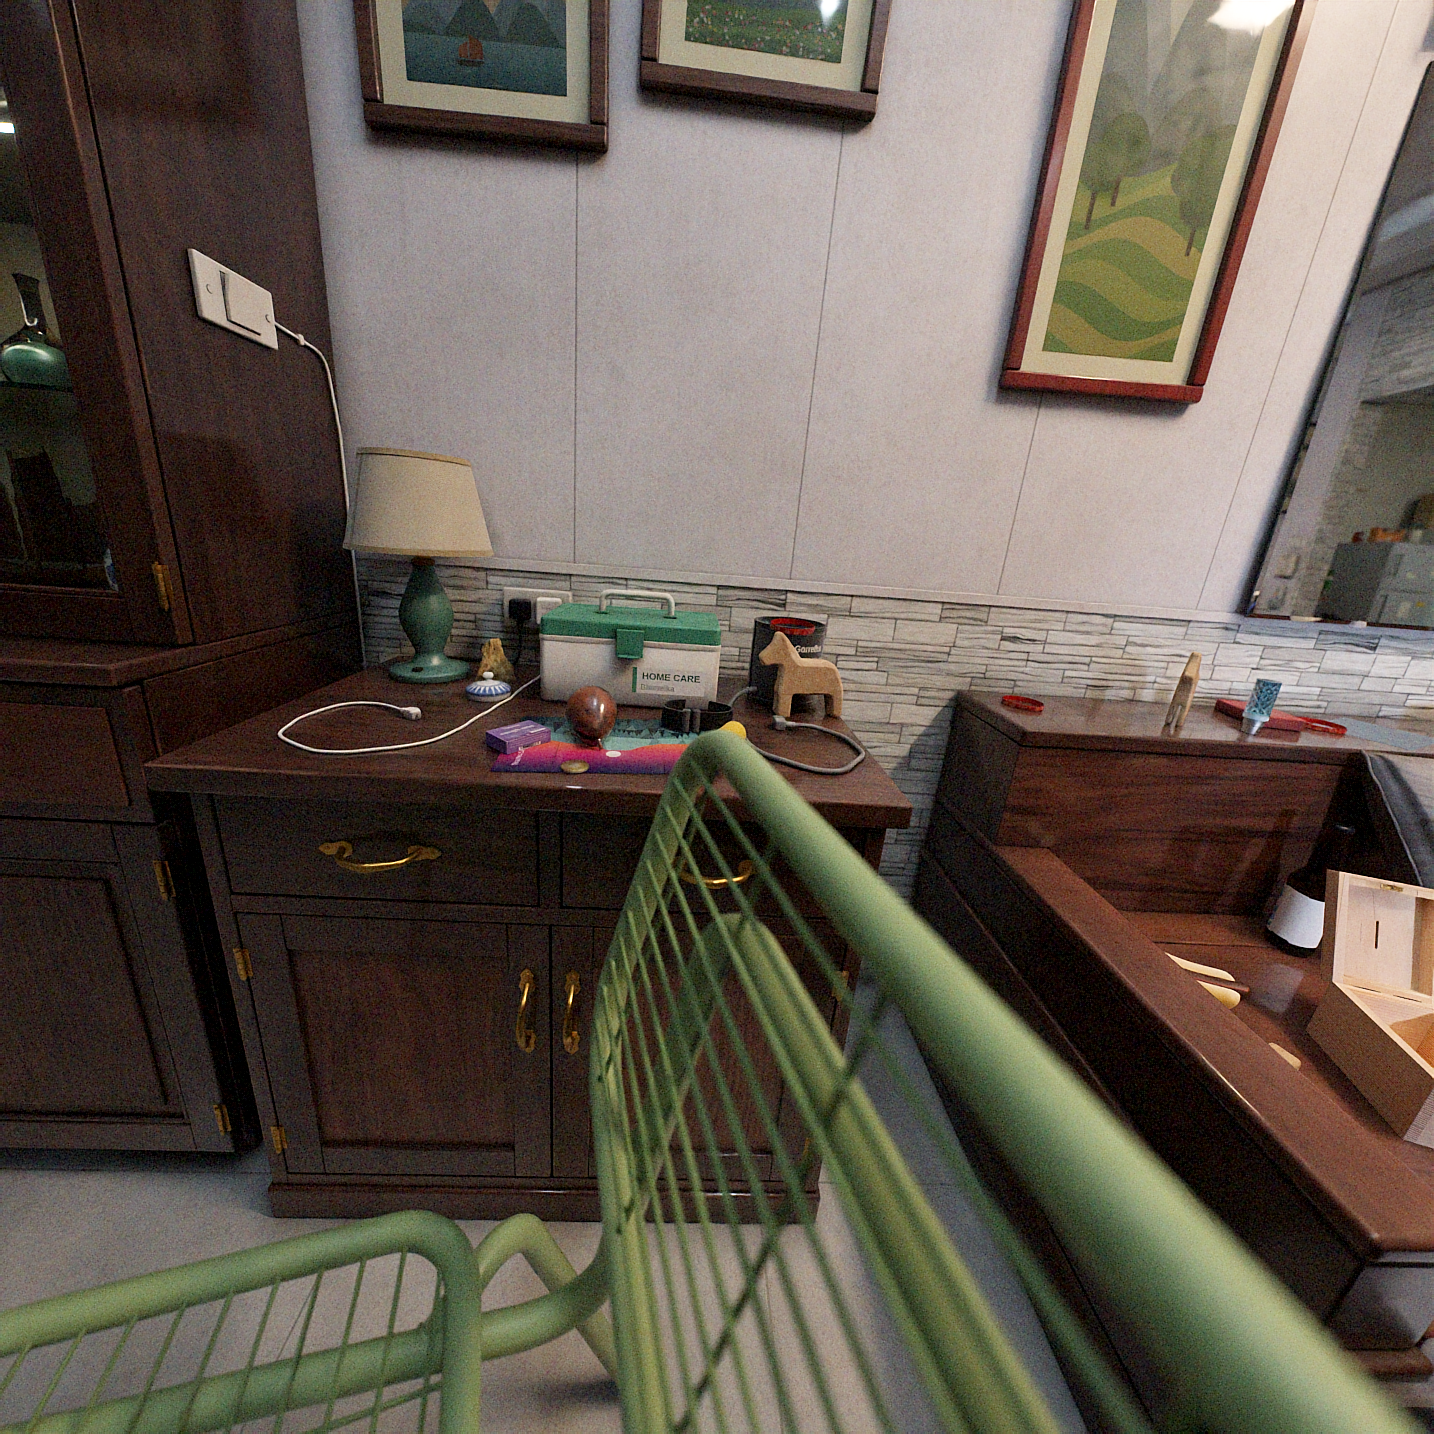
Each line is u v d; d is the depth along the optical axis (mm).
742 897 273
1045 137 823
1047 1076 133
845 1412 632
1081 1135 121
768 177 826
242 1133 786
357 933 639
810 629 803
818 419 925
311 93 781
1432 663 1087
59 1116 748
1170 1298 99
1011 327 887
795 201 836
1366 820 925
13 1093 733
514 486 940
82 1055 718
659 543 975
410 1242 429
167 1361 630
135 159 554
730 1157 765
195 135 616
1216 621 1045
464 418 907
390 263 842
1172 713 933
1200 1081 543
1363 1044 660
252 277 706
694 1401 217
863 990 1234
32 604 621
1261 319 903
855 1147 186
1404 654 1080
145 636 634
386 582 978
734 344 889
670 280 860
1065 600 1029
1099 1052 671
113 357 553
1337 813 919
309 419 827
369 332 868
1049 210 833
